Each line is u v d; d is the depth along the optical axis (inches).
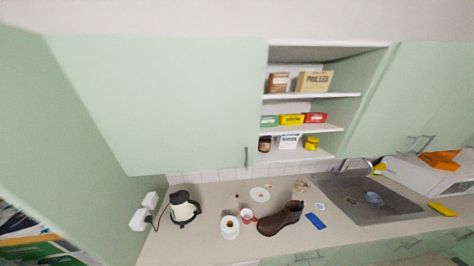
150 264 24.16
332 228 29.66
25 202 11.42
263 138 29.07
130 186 24.83
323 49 19.50
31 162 12.01
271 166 44.66
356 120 24.57
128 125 19.30
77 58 14.71
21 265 32.10
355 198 43.65
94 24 22.36
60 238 26.94
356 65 23.01
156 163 23.42
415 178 38.55
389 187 41.08
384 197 41.84
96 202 17.84
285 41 16.78
